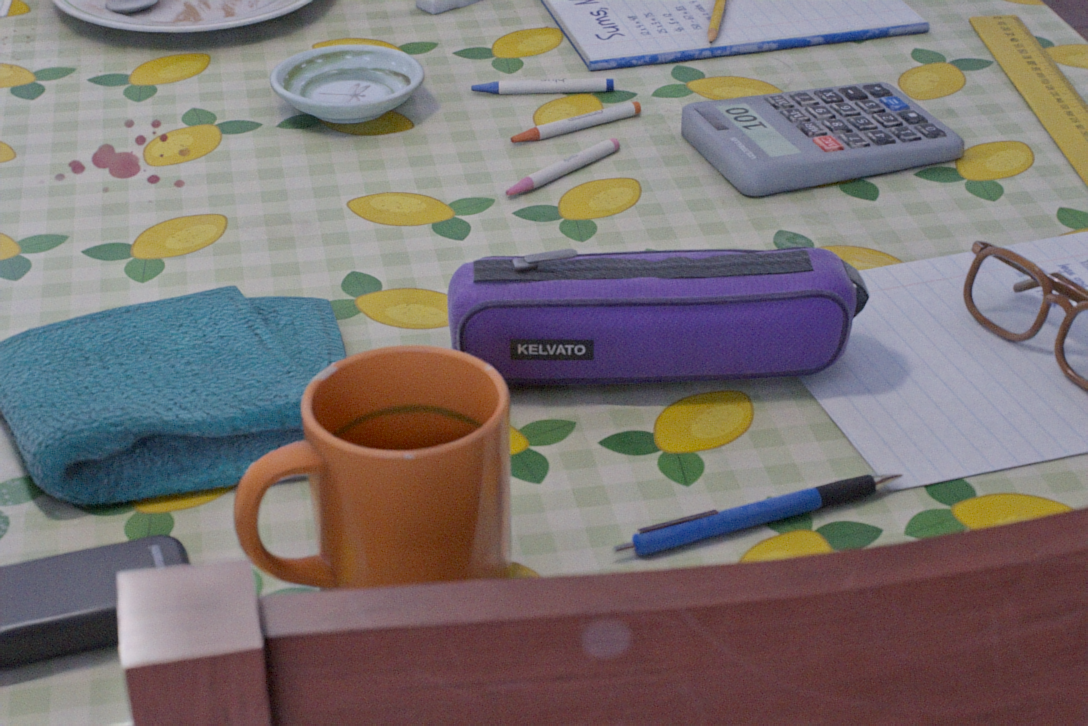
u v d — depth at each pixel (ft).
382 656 1.737
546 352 2.968
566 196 3.617
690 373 3.007
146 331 3.061
